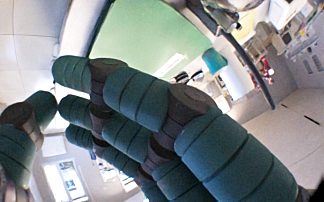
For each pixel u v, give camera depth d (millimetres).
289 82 3132
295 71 2492
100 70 63
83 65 68
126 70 65
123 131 76
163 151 65
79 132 103
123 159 92
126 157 93
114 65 70
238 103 5598
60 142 2998
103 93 65
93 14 156
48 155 2512
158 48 247
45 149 2547
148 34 198
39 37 678
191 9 188
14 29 467
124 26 164
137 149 70
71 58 71
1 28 370
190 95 53
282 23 195
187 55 320
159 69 340
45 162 2381
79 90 73
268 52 4072
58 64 66
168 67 349
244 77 382
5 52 538
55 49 874
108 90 62
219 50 450
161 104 52
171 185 51
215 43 386
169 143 54
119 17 145
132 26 169
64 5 585
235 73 404
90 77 68
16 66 728
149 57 267
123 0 122
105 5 149
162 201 63
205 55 417
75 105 85
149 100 54
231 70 417
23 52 679
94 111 83
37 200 1267
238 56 1956
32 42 669
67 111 83
